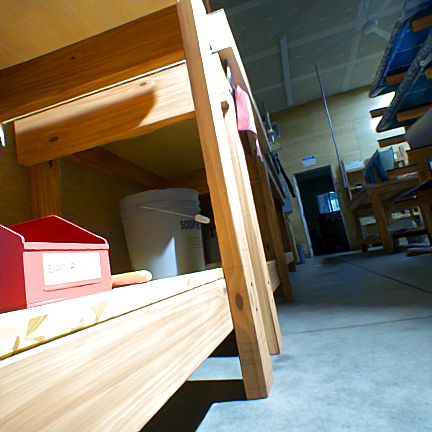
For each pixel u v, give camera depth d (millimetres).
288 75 6326
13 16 592
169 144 1377
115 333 246
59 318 199
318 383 555
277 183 2962
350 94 7629
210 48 761
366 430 398
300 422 440
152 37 775
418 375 519
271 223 1559
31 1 568
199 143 1426
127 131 885
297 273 3216
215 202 593
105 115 906
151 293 313
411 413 420
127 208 978
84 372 207
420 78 1943
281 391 550
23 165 983
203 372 725
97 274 422
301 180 10602
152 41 774
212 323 461
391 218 5625
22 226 494
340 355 672
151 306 309
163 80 872
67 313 206
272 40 5369
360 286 1592
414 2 1691
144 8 618
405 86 2022
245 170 871
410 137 2171
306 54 5930
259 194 1883
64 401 188
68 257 379
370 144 7385
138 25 789
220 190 593
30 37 639
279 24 5027
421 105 2374
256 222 858
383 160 4070
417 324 791
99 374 220
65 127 936
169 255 940
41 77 848
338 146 7557
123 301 266
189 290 412
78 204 1270
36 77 852
